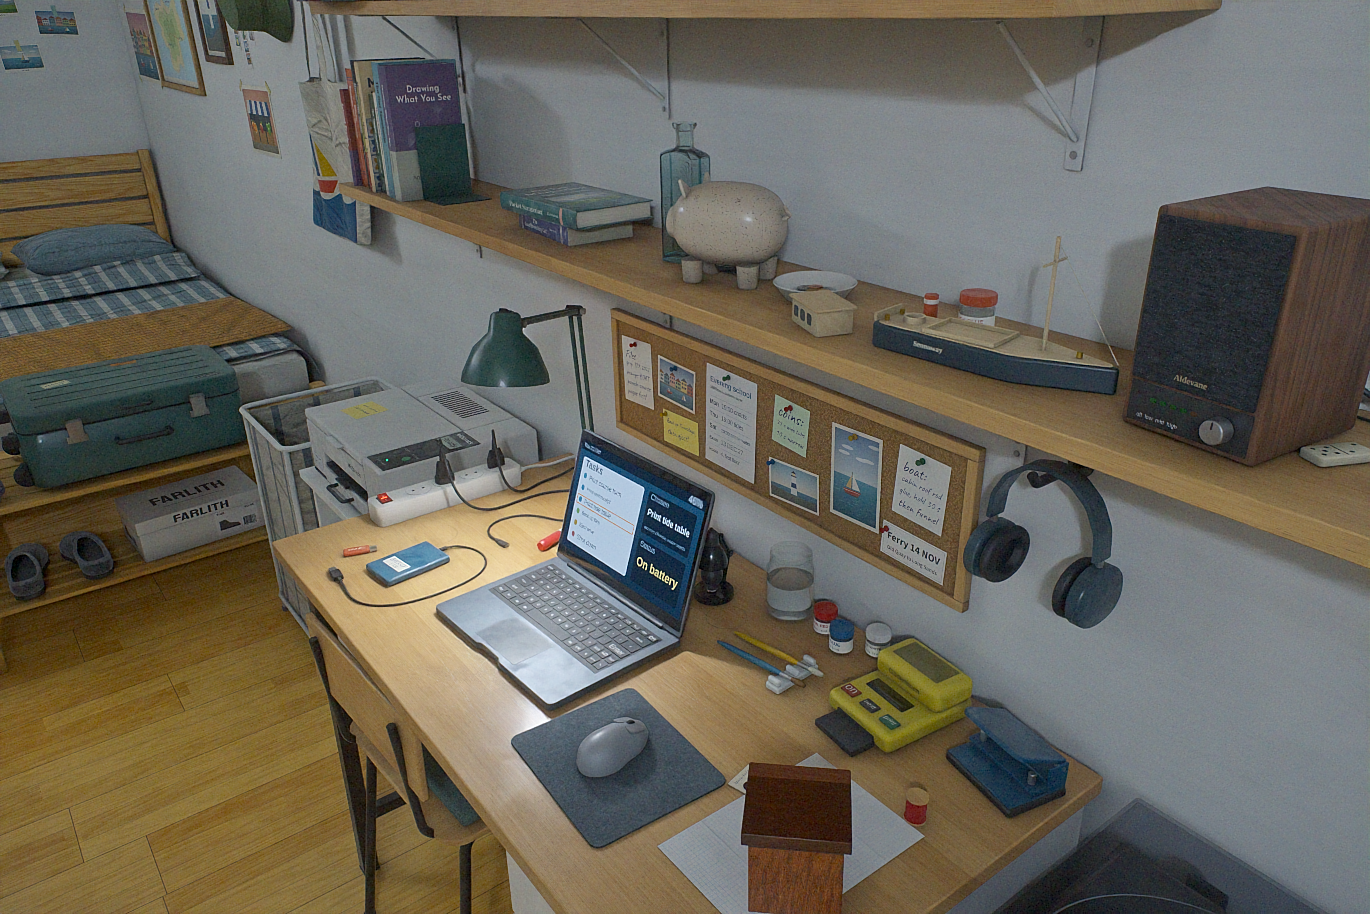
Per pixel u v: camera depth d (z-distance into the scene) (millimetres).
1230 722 1066
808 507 1509
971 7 812
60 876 2030
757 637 1449
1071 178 1048
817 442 1456
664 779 1184
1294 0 850
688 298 1251
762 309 1201
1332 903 1031
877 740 1221
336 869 2027
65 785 2264
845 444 1408
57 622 2861
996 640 1296
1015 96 1075
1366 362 809
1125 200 1008
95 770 2305
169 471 2718
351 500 2073
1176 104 946
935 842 1095
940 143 1166
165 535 2863
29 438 2524
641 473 1491
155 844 2099
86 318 3611
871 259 1297
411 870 2020
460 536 1738
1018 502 1210
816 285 1256
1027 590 1234
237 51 3237
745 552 1696
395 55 2296
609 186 1738
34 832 2139
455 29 2023
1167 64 943
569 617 1478
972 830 1110
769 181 1413
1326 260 726
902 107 1196
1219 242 750
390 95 1819
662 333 1694
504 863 2031
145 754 2350
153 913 1942
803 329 1126
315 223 2779
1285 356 742
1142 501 1079
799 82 1319
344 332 3126
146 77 4358
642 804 1148
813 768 1056
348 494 2099
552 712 1303
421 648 1438
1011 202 1111
